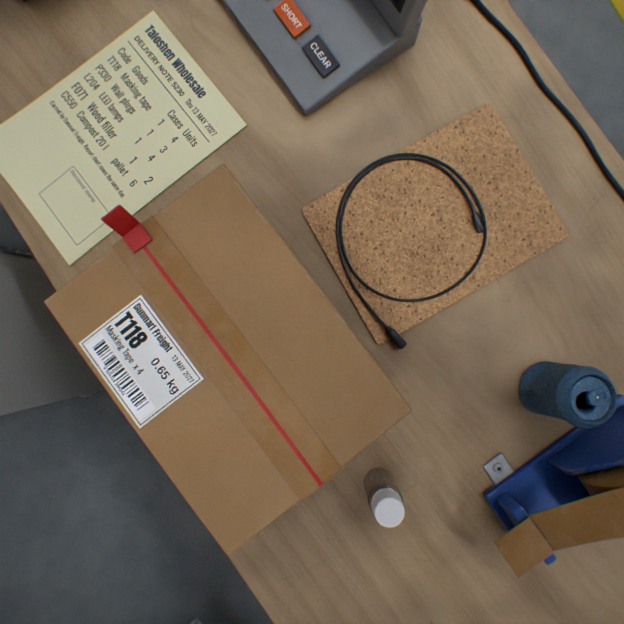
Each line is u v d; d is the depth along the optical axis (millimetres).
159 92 578
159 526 1397
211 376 413
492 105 576
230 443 410
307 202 572
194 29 585
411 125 576
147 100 578
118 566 1392
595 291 563
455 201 566
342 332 414
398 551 550
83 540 1397
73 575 1392
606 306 562
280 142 576
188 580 1388
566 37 1464
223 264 418
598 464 471
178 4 587
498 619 544
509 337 561
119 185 572
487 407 557
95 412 1416
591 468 475
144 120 576
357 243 565
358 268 563
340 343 414
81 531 1398
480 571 547
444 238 564
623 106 1451
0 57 585
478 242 563
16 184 574
